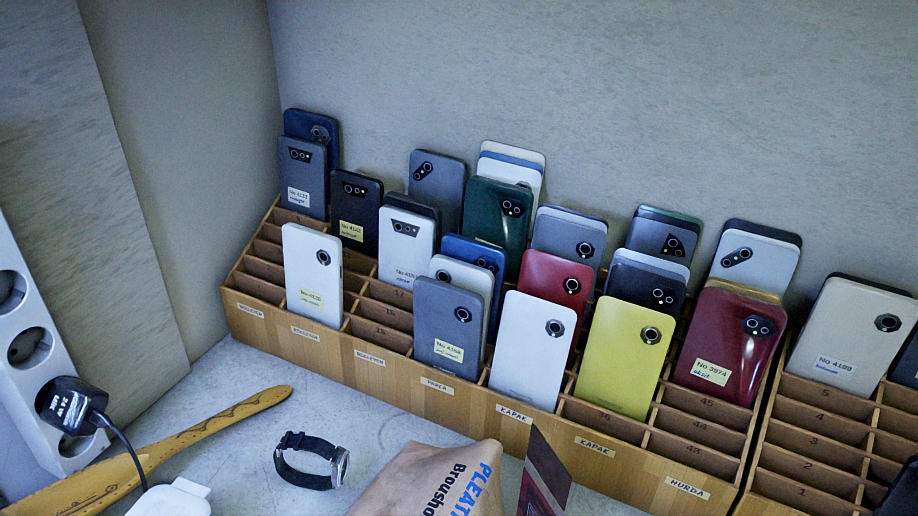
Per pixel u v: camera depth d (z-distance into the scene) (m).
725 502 0.606
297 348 0.791
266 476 0.682
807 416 0.617
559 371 0.649
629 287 0.634
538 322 0.641
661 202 0.654
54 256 0.581
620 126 0.630
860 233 0.582
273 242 0.842
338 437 0.726
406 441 0.725
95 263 0.623
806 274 0.625
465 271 0.659
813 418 0.615
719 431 0.620
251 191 0.816
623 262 0.629
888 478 0.586
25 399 0.553
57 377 0.580
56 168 0.558
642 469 0.632
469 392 0.688
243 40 0.728
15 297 0.528
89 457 0.637
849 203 0.572
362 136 0.785
